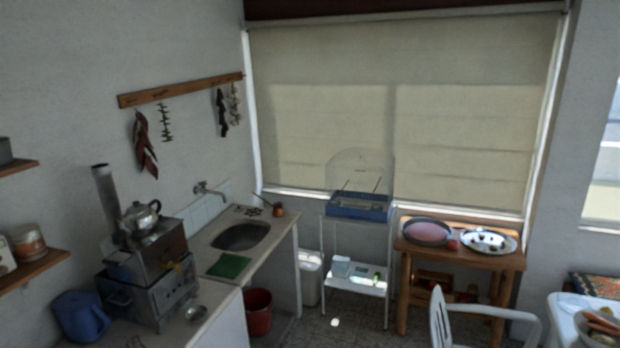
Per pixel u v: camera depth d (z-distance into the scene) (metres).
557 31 1.932
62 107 1.379
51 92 1.336
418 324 2.591
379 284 2.566
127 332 1.473
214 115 2.287
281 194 2.928
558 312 1.684
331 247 2.962
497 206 2.321
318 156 2.653
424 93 2.231
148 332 1.468
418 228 2.374
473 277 2.607
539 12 1.883
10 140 1.224
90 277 1.562
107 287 1.446
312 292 2.745
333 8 2.272
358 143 2.504
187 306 1.602
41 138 1.318
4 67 1.188
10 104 1.214
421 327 2.564
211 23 2.172
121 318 1.494
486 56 2.041
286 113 2.619
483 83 2.096
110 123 1.583
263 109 2.676
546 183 2.002
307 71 2.449
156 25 1.774
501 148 2.188
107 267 1.406
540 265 2.182
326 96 2.464
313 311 2.760
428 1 2.073
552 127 1.929
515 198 2.263
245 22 2.441
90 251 1.550
